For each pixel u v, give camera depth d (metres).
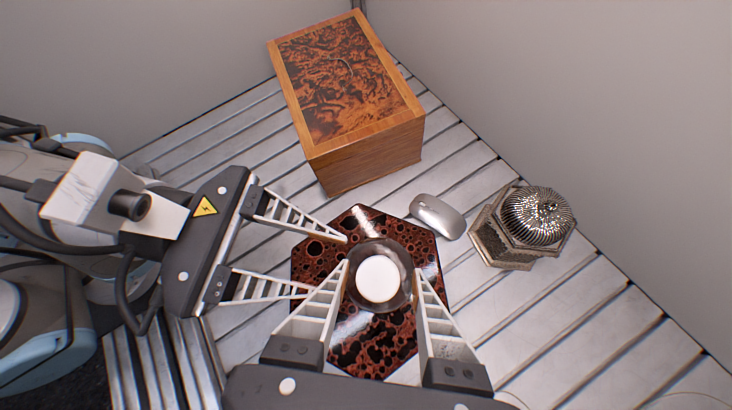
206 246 0.183
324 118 0.445
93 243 0.175
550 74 0.357
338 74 0.481
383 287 0.167
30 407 1.267
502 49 0.399
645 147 0.307
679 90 0.256
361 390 0.098
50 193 0.131
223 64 0.619
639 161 0.321
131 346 0.445
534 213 0.350
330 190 0.522
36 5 0.409
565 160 0.410
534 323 0.420
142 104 0.592
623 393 0.374
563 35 0.317
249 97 0.688
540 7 0.322
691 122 0.262
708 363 0.376
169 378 0.413
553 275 0.443
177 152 0.644
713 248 0.304
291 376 0.101
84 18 0.446
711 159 0.264
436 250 0.396
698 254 0.321
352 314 0.374
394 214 0.517
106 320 0.454
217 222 0.189
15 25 0.413
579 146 0.378
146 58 0.533
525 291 0.439
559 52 0.332
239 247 0.528
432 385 0.111
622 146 0.328
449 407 0.095
